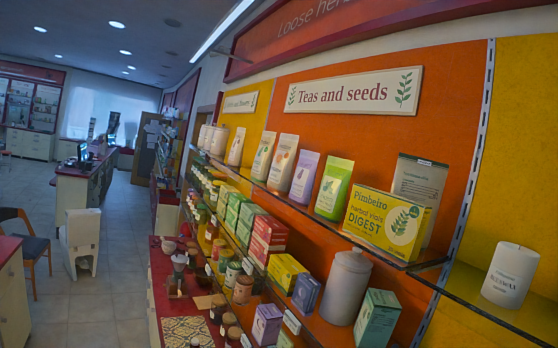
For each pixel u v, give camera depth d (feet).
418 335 1.662
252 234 3.007
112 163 18.730
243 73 5.775
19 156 18.596
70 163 10.336
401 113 2.148
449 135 1.760
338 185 1.960
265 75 5.073
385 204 1.530
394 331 1.847
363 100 2.569
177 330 3.742
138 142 21.443
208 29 8.478
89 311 6.375
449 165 1.734
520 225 1.238
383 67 2.410
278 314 2.579
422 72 2.001
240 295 3.185
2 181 12.641
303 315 1.998
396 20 2.202
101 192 14.916
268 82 4.701
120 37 10.464
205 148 5.962
